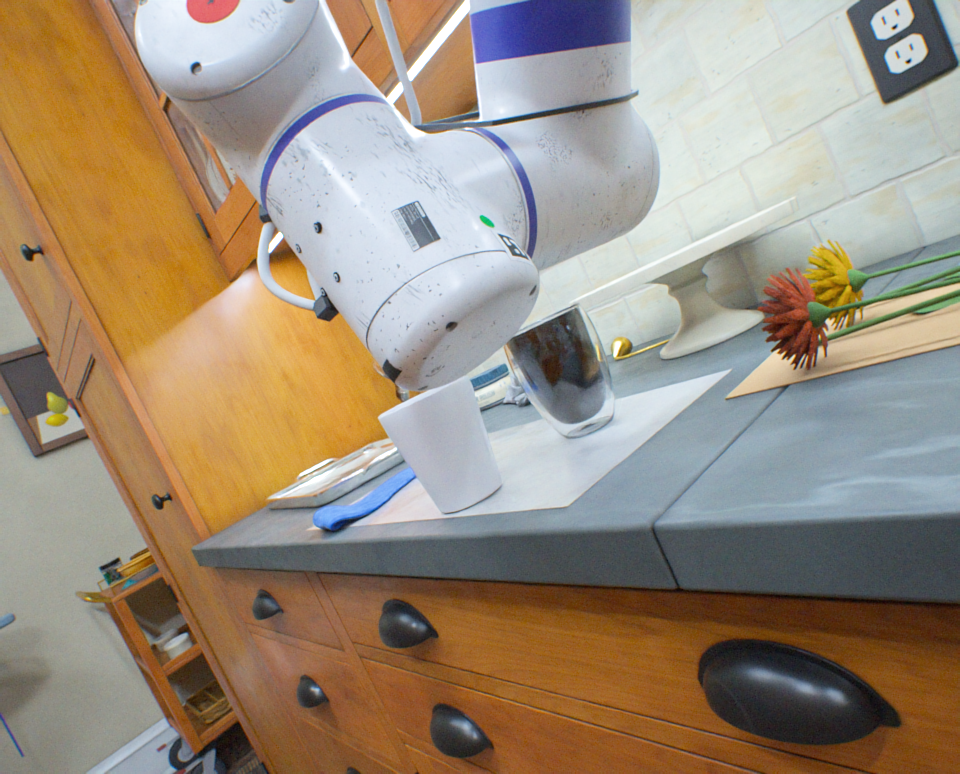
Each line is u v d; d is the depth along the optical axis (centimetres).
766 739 34.3
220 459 122.3
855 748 30.4
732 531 27.6
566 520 37.1
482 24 35.6
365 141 30.9
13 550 227.9
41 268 127.5
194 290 126.6
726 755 37.2
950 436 25.8
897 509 22.5
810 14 69.4
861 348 43.0
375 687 78.3
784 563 26.3
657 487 35.5
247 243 118.5
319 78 31.6
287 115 31.5
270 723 142.6
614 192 38.7
